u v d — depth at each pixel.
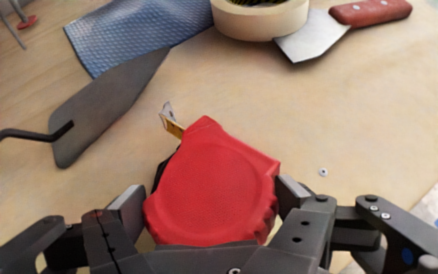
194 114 0.204
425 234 0.053
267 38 0.234
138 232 0.114
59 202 0.171
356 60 0.224
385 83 0.205
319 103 0.198
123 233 0.063
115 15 0.309
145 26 0.286
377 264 0.071
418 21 0.258
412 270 0.050
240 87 0.216
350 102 0.196
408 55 0.224
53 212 0.167
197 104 0.209
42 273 0.077
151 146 0.191
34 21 0.335
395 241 0.059
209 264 0.057
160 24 0.281
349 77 0.212
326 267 0.068
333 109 0.194
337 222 0.081
